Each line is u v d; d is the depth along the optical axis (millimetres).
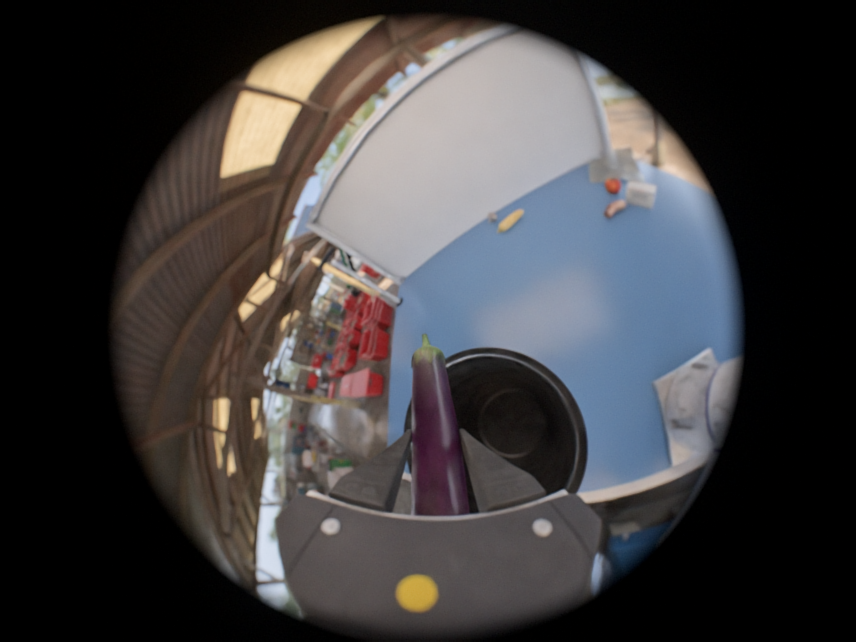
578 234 354
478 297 613
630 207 180
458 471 81
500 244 628
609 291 254
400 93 193
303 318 8983
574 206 376
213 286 682
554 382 145
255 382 1410
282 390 1705
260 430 3676
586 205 332
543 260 446
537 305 421
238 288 1252
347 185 576
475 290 639
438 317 741
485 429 381
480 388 364
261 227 1083
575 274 346
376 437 1984
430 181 609
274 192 874
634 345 177
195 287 452
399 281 1201
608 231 262
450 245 938
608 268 262
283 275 3137
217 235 480
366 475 52
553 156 370
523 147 382
